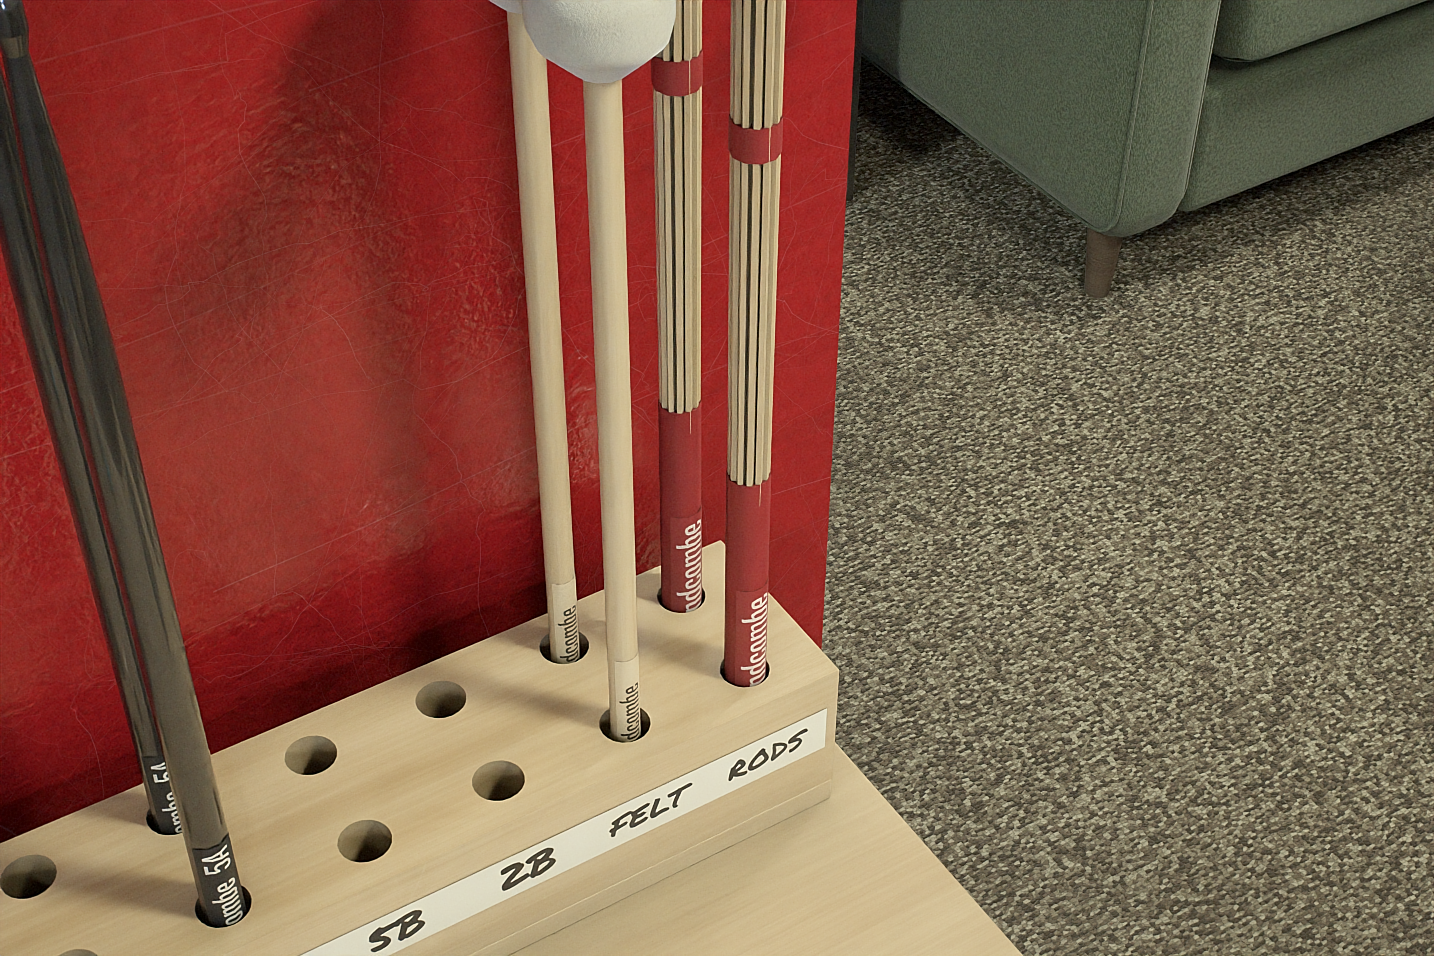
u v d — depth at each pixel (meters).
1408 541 2.200
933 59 2.533
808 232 0.812
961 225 2.634
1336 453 2.306
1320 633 2.098
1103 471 2.282
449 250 0.721
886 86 2.885
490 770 0.757
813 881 0.807
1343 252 2.592
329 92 0.659
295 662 0.796
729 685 0.783
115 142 0.628
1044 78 2.359
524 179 0.654
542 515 0.750
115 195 0.639
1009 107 2.437
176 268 0.666
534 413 0.721
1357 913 1.841
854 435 2.327
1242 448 2.312
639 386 0.810
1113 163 2.323
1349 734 1.998
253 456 0.727
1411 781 1.954
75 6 0.597
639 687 0.782
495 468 0.794
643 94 0.728
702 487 0.865
